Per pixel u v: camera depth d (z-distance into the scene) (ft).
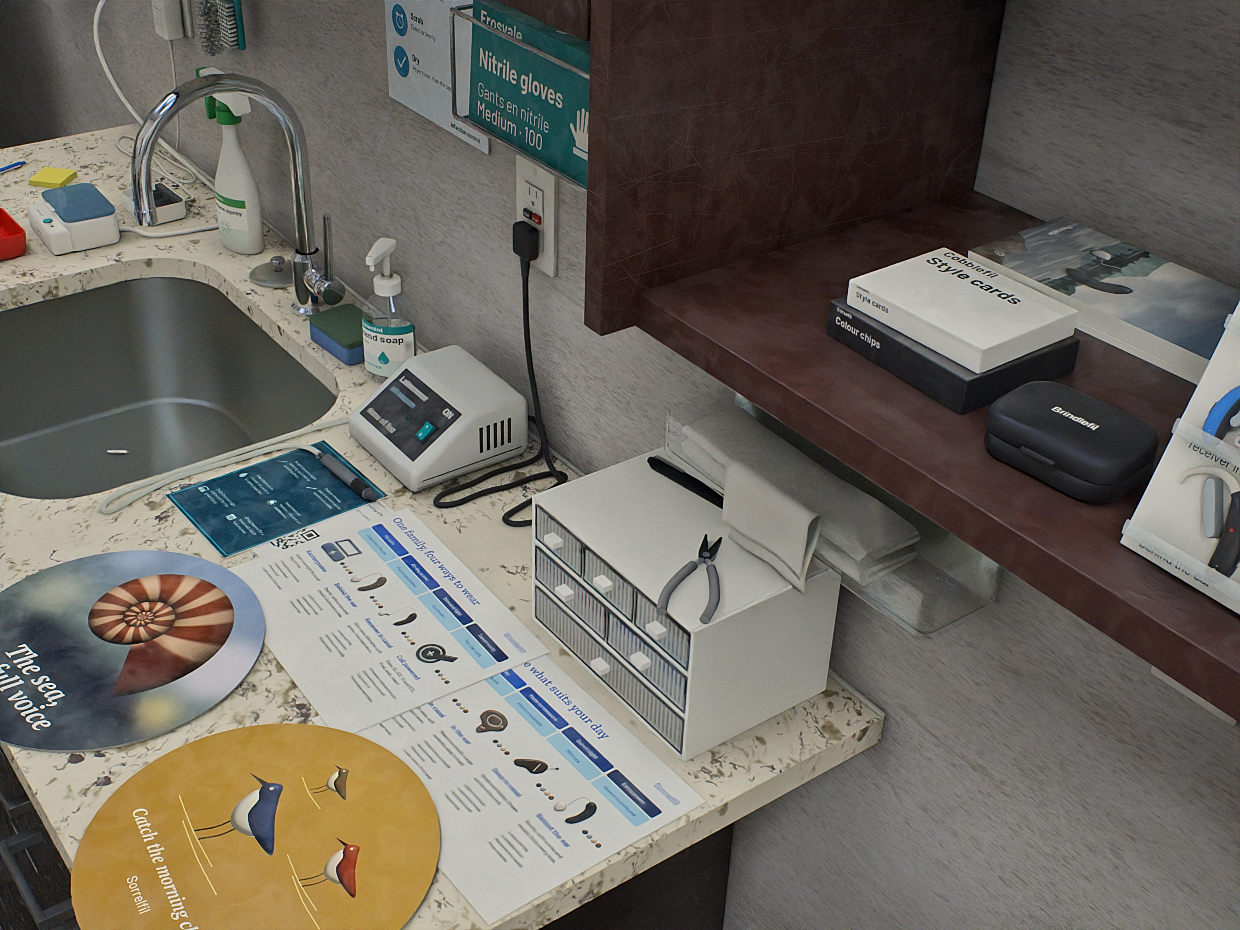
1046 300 2.782
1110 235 3.277
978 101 3.405
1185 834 3.623
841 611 4.463
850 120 3.182
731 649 4.134
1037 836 4.058
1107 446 2.431
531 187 5.116
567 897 3.878
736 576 4.206
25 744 4.215
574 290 5.140
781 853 5.146
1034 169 3.391
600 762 4.235
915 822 4.480
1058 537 2.363
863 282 2.822
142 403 7.164
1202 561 2.247
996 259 3.081
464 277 5.758
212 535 5.075
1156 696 3.566
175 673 4.476
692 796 4.136
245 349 6.769
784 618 4.219
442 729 4.327
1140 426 2.487
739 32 2.886
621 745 4.294
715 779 4.198
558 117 4.501
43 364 6.808
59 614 4.692
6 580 4.847
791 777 4.275
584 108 4.384
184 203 7.194
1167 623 2.190
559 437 5.531
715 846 5.317
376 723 4.334
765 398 2.797
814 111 3.106
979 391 2.662
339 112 6.213
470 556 5.033
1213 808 3.528
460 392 5.407
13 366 6.729
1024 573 2.387
